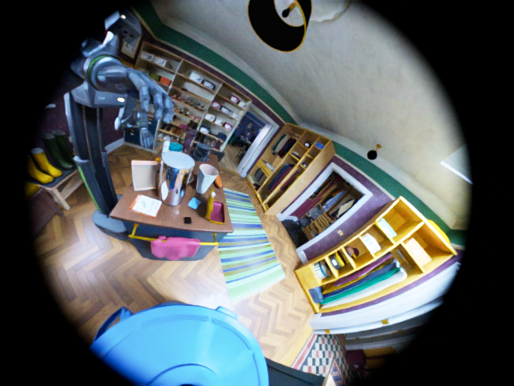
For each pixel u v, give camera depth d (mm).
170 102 115
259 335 596
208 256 1165
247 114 5990
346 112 1045
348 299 786
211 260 1144
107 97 162
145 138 378
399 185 825
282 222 2933
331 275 1256
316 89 1086
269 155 3420
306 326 793
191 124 1979
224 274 1081
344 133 1561
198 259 984
